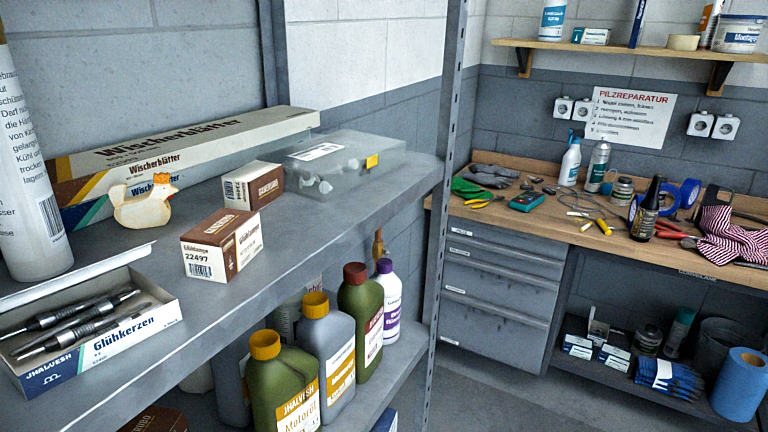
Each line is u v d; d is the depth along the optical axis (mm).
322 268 524
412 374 2125
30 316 375
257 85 930
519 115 2108
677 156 1864
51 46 596
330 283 1380
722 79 1607
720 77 1600
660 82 1799
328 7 1068
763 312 1923
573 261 1787
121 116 699
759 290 1402
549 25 1756
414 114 1619
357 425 757
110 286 422
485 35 2050
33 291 311
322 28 1067
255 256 493
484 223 1742
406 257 1874
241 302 418
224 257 434
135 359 350
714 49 1563
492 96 2135
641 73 1819
